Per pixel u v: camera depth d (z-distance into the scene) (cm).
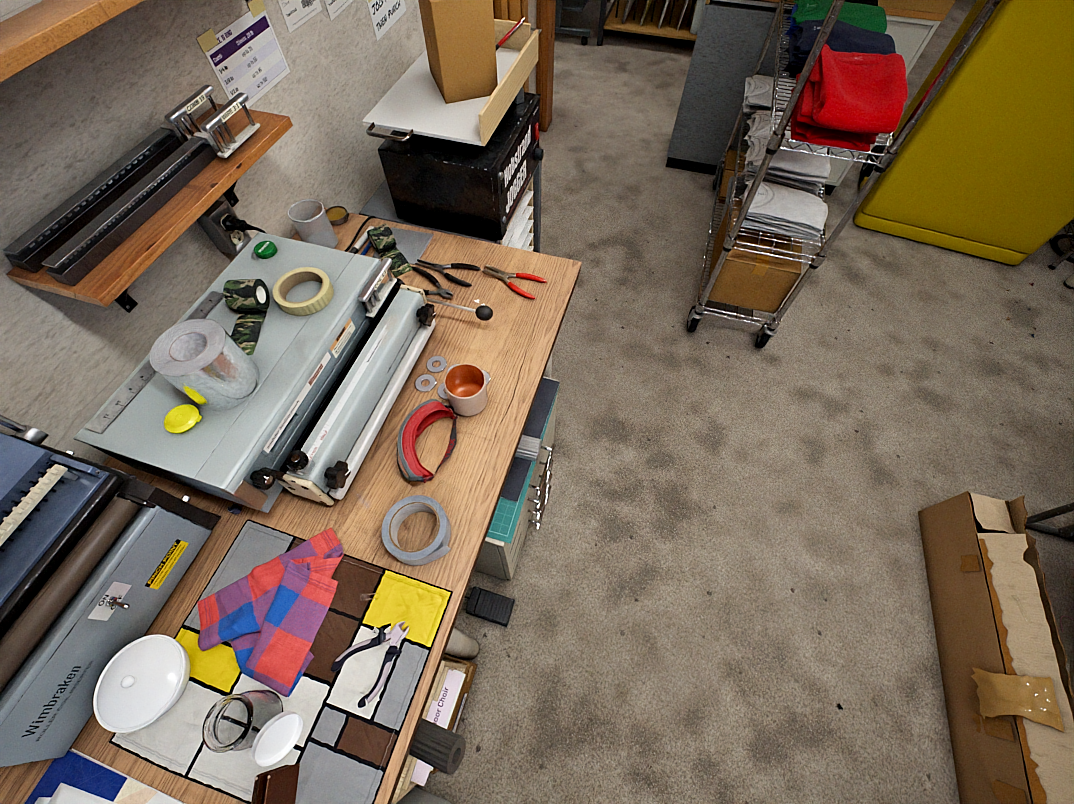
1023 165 209.8
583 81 342.4
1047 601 133.9
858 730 142.5
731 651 153.5
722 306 230.3
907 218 245.5
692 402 202.2
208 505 85.4
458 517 84.1
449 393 88.1
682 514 177.0
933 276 240.2
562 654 153.2
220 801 64.0
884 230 254.7
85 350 82.3
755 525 174.7
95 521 65.7
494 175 109.3
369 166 147.1
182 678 66.3
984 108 200.4
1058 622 157.6
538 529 164.0
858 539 172.0
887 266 244.0
